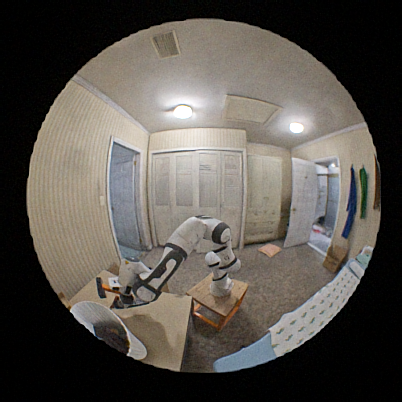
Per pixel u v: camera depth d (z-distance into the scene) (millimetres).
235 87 829
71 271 271
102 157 910
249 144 2591
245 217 2093
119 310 232
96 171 846
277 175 2150
